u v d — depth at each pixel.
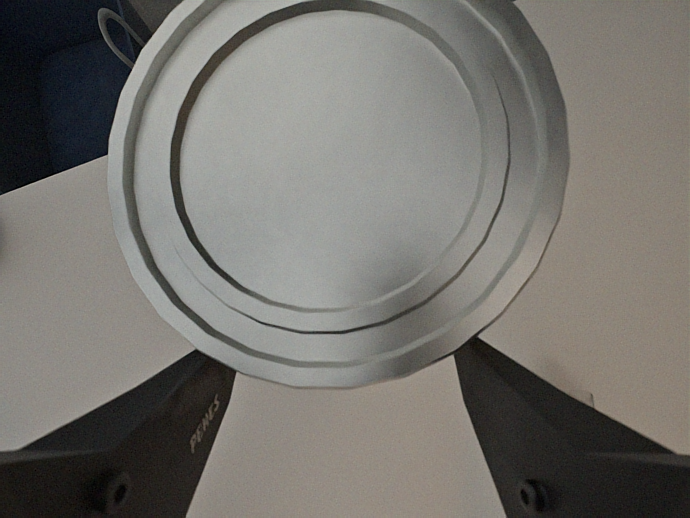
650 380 0.390
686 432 0.382
